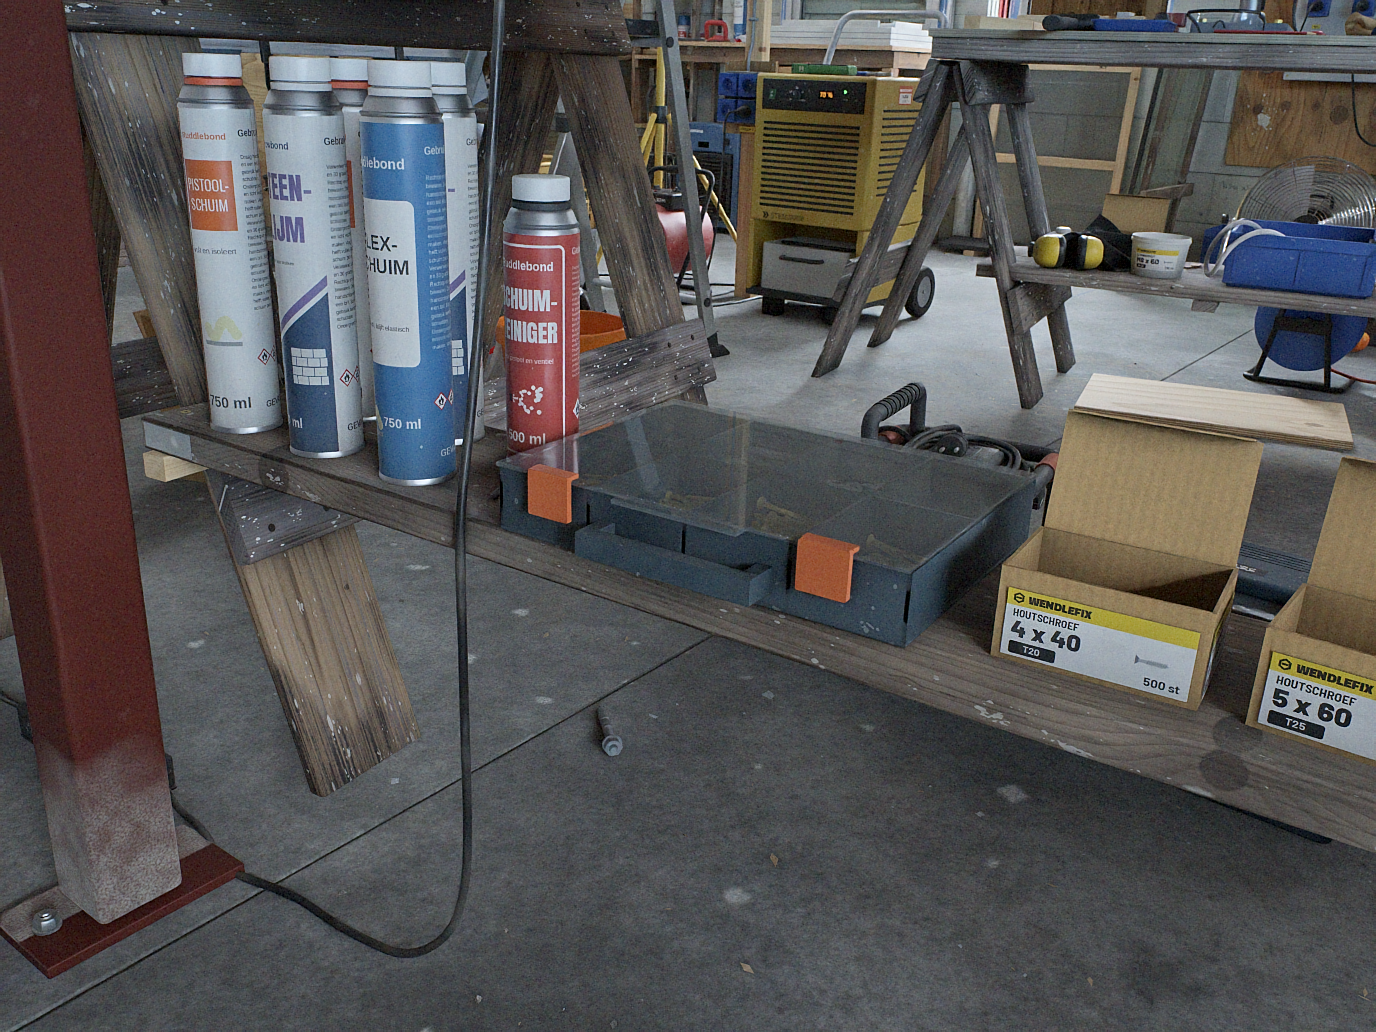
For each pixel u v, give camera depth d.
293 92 0.955
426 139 0.908
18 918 1.080
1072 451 0.771
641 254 1.918
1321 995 1.061
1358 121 4.568
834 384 3.079
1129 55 2.568
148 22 1.205
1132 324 3.980
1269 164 4.788
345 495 1.008
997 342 3.636
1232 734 0.657
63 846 1.076
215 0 1.275
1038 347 3.588
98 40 1.182
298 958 1.061
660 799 1.310
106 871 1.059
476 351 0.909
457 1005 1.015
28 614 0.990
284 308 1.016
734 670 1.597
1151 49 2.546
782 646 0.790
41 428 0.922
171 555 1.897
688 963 1.072
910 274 3.456
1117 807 1.325
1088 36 2.588
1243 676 0.722
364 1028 0.988
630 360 1.819
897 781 1.359
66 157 0.890
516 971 1.055
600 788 1.326
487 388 1.550
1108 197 3.083
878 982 1.057
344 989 1.028
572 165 2.755
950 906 1.158
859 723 1.478
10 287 0.880
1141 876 1.211
